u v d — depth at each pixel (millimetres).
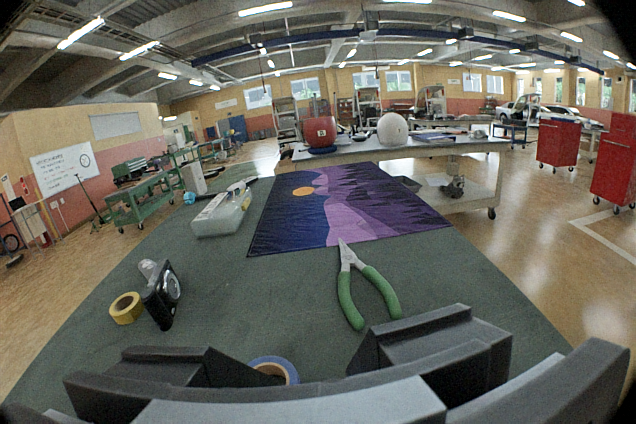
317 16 6134
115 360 203
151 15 4024
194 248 444
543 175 2571
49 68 3790
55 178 3248
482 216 1872
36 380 152
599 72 5218
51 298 1573
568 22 2937
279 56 11137
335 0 4373
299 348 216
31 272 2181
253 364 184
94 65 4553
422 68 12509
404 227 395
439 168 3392
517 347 155
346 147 1690
